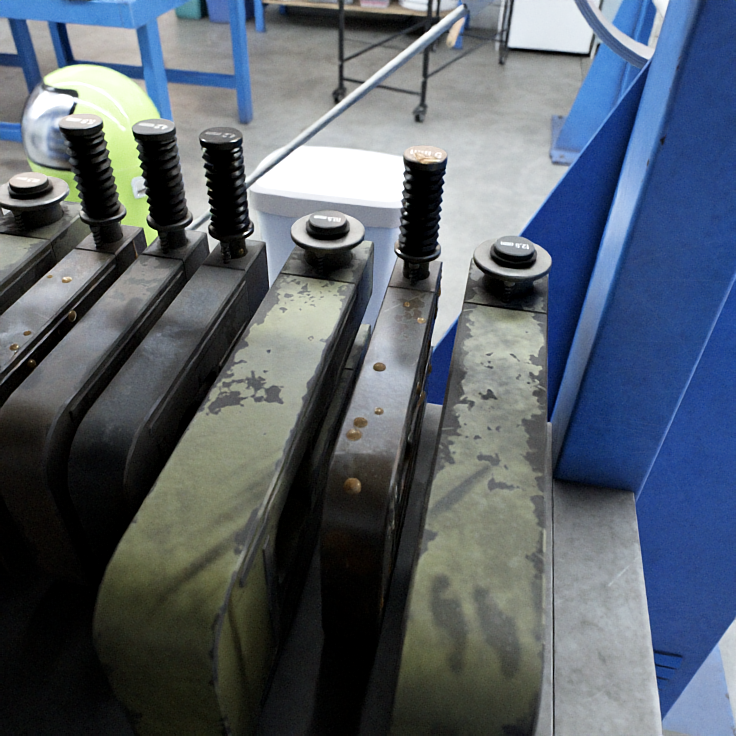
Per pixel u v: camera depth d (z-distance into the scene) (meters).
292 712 0.338
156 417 0.326
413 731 0.237
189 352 0.357
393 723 0.237
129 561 0.259
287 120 3.400
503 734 0.230
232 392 0.333
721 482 0.667
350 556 0.307
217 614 0.248
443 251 2.447
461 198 2.781
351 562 0.310
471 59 4.312
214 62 4.107
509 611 0.247
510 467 0.301
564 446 0.443
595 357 0.394
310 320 0.381
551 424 0.501
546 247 0.993
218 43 4.426
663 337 0.376
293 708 0.339
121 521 0.321
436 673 0.234
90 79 1.650
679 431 0.637
